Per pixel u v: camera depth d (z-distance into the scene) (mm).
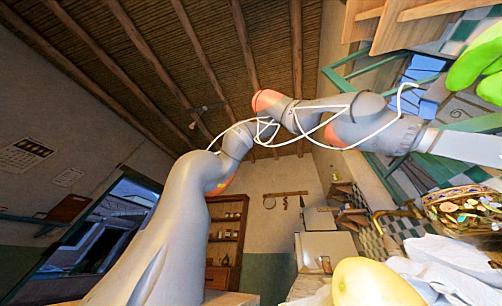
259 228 2102
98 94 1846
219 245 2055
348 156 1249
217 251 2004
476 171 361
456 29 361
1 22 1379
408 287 89
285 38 1445
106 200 6735
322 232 1299
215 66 1672
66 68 1598
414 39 401
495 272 113
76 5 1278
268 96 507
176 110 2163
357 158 1211
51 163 1563
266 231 2048
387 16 365
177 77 1771
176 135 2608
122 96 1988
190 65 1657
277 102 485
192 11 1303
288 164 2856
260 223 2151
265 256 1834
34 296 2895
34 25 1392
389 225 740
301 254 1226
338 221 1198
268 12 1292
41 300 2963
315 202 2178
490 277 121
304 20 1336
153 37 1451
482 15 313
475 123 306
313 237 1288
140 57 1602
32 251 1380
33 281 2907
